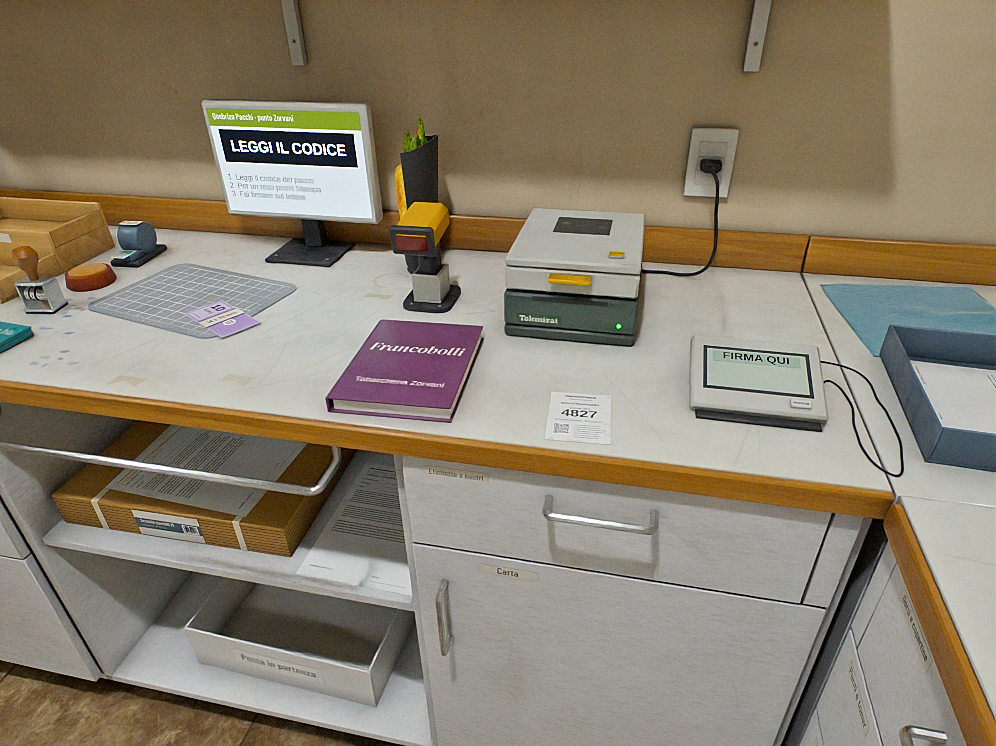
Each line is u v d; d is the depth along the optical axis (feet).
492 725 3.667
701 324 3.372
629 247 3.158
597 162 3.882
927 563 2.023
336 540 3.792
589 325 3.157
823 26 3.286
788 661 2.858
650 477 2.442
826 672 2.947
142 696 4.782
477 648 3.307
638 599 2.855
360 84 3.941
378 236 4.399
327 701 4.343
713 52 3.451
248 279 3.930
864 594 2.635
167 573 4.989
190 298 3.711
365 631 4.780
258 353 3.180
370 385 2.777
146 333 3.373
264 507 3.716
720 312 3.485
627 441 2.550
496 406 2.767
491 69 3.735
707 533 2.566
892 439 2.538
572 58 3.613
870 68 3.338
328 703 4.331
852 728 2.442
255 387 2.920
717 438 2.558
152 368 3.073
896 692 2.118
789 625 2.738
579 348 3.177
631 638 3.005
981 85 3.274
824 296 3.634
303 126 3.789
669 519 2.570
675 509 2.536
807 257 3.857
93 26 4.109
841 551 2.473
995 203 3.541
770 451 2.486
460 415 2.715
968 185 3.523
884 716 2.187
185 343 3.276
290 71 3.991
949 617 1.844
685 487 2.431
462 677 3.476
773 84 3.469
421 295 3.562
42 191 4.814
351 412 2.728
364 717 4.246
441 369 2.879
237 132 3.897
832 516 2.412
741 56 3.433
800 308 3.512
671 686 3.129
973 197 3.549
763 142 3.629
